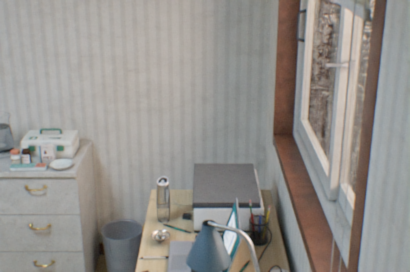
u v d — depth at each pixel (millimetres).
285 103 2817
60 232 3044
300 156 2610
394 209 1065
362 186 1258
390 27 1088
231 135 3304
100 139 3316
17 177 2935
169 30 3097
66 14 3070
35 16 3074
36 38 3115
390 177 1088
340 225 1972
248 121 3274
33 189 2912
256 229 2310
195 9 3058
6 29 3099
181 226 2478
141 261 2229
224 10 3060
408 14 992
